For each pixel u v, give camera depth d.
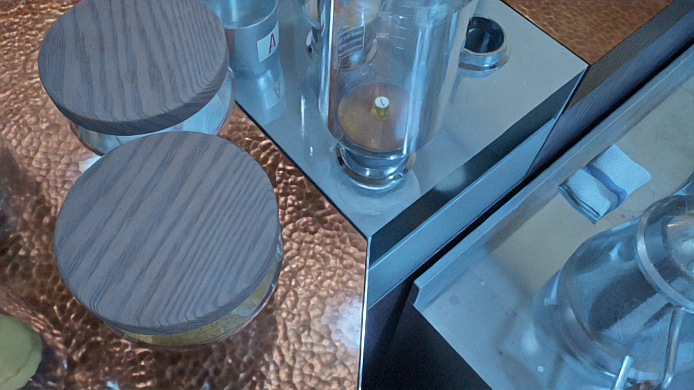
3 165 0.427
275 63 0.485
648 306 0.489
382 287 0.552
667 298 0.469
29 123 0.446
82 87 0.330
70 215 0.289
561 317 0.594
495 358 0.598
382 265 0.491
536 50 0.501
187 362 0.360
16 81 0.467
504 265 0.651
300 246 0.401
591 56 0.500
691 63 0.802
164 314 0.266
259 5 0.474
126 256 0.279
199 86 0.334
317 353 0.365
